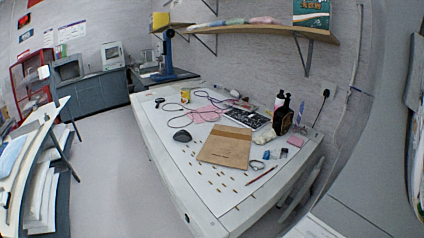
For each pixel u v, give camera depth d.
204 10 1.385
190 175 0.520
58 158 1.054
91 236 0.683
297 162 0.568
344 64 0.570
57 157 1.036
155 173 1.482
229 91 1.271
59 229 0.457
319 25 0.476
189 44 1.831
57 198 0.689
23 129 0.534
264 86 1.091
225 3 1.124
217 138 0.719
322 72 0.698
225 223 0.357
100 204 1.005
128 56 3.111
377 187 0.150
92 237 0.679
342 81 0.608
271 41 0.918
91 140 1.857
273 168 0.542
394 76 0.108
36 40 1.278
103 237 0.725
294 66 0.841
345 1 0.413
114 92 2.723
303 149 0.641
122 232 0.830
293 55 0.822
